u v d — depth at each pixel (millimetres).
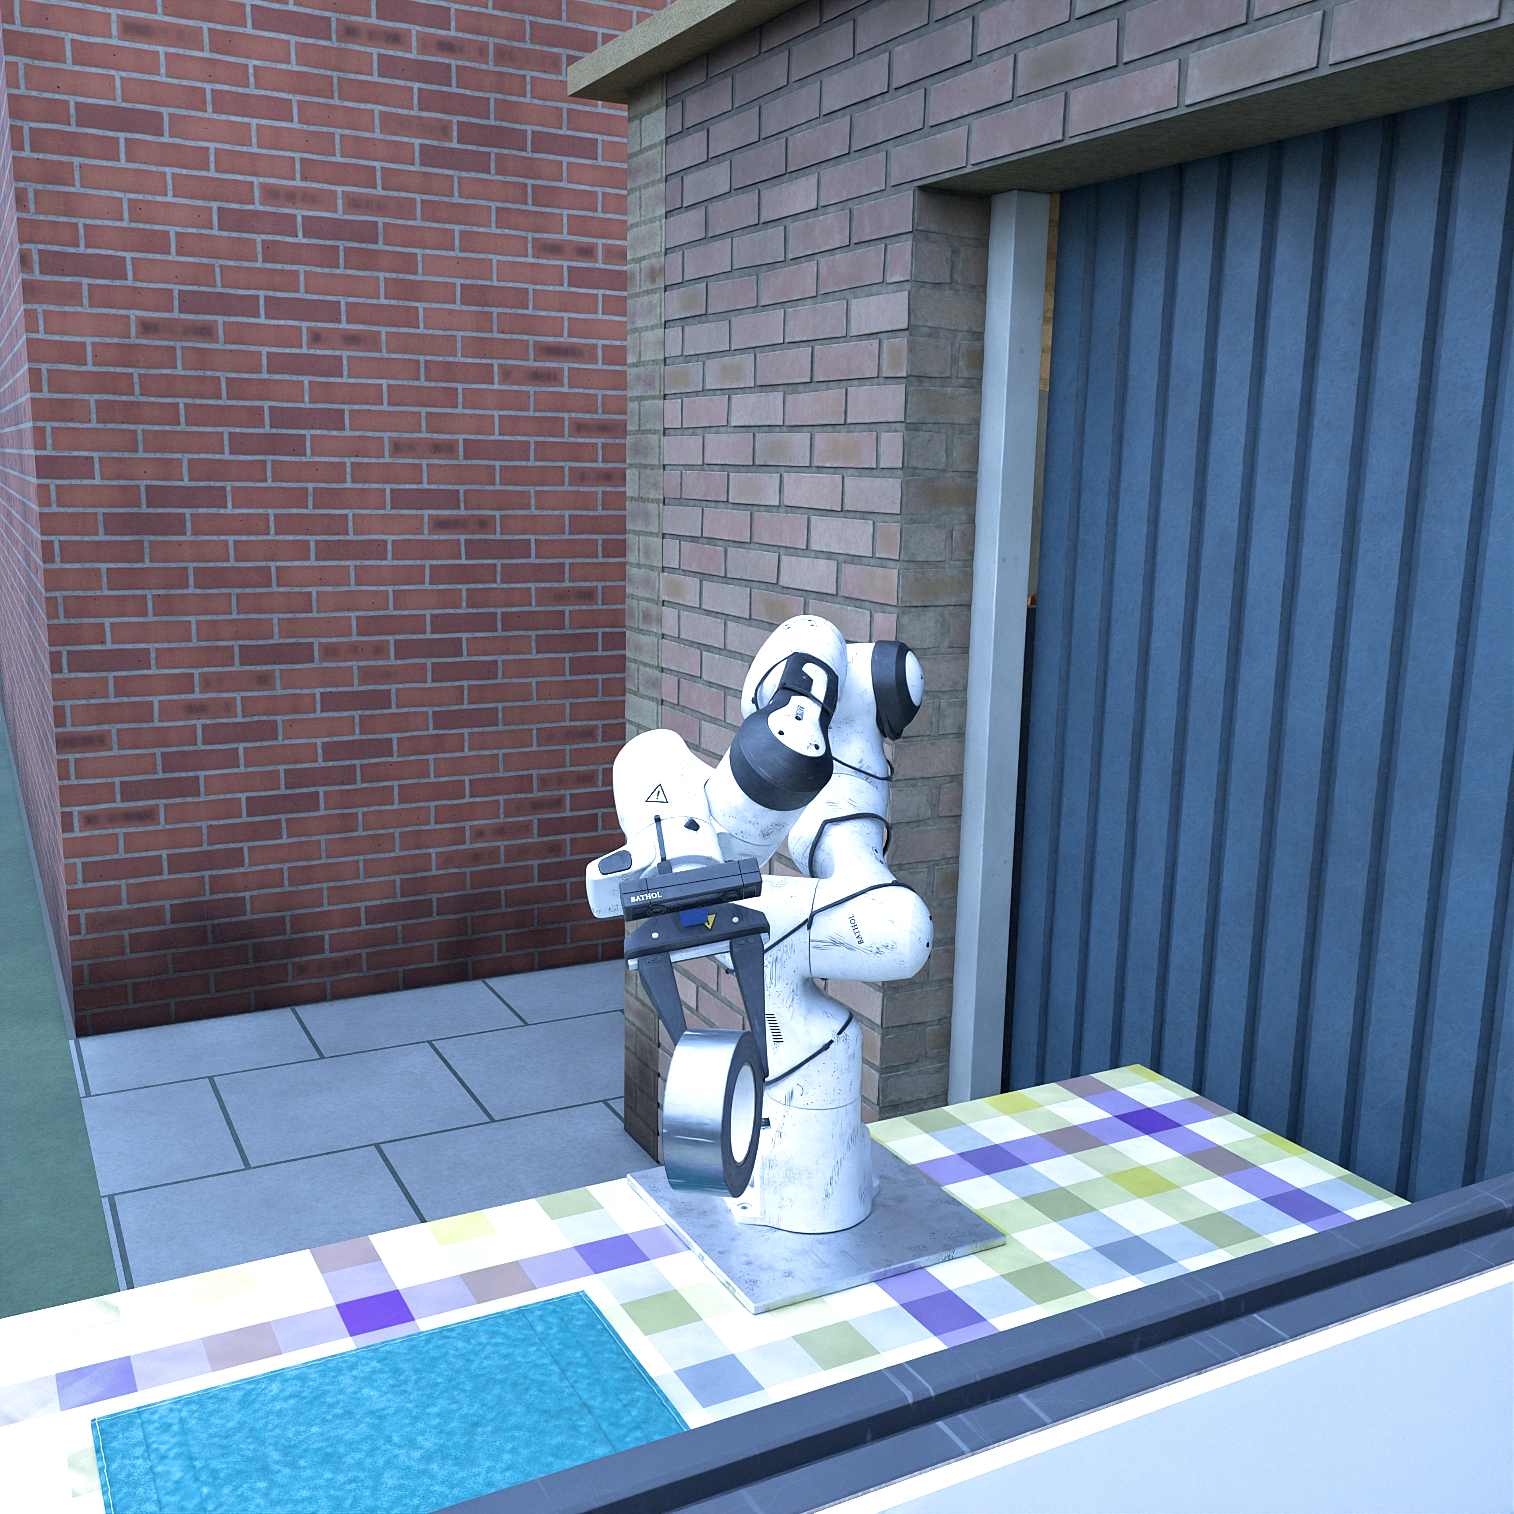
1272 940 2150
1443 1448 445
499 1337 1483
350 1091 4007
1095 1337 412
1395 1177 1991
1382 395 1921
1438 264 1845
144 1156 3617
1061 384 2467
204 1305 1537
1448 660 1863
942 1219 1717
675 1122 1162
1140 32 1933
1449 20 1545
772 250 2814
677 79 3116
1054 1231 1720
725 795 1452
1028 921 2648
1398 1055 1972
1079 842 2510
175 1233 3264
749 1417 373
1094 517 2419
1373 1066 2009
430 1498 1253
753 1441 364
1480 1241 468
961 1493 354
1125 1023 2441
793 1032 1655
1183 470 2237
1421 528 1898
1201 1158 1911
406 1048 4305
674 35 2886
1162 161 2174
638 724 3539
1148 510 2309
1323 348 1997
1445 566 1857
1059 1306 1566
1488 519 1815
